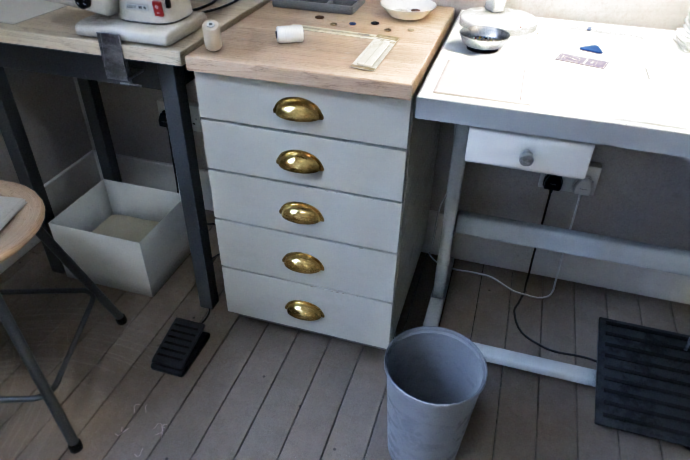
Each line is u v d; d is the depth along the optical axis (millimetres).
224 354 1493
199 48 1126
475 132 965
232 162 1231
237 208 1301
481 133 963
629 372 1341
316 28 1234
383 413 1354
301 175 1196
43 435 1292
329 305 1392
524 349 1522
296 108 1086
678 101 943
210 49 1107
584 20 1340
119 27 1137
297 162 1154
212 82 1132
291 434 1305
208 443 1283
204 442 1284
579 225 1644
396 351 1182
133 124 1919
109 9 1131
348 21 1285
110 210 1865
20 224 1138
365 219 1212
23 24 1233
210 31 1068
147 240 1577
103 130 1789
